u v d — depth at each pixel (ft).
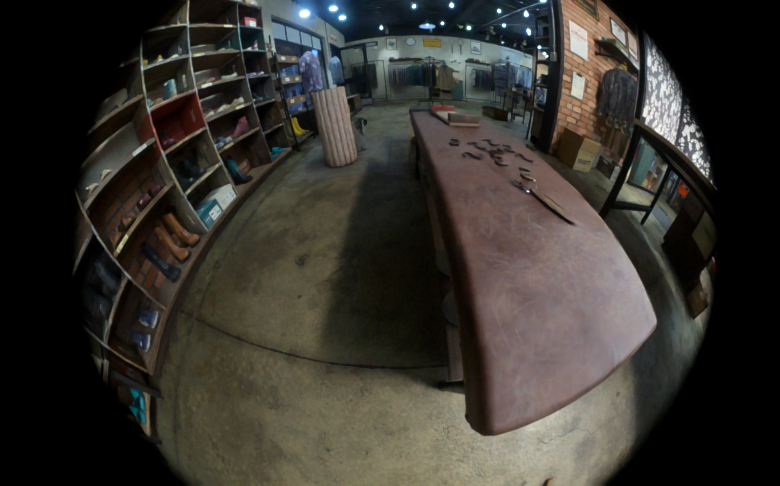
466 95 17.491
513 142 1.587
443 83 11.010
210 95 2.449
